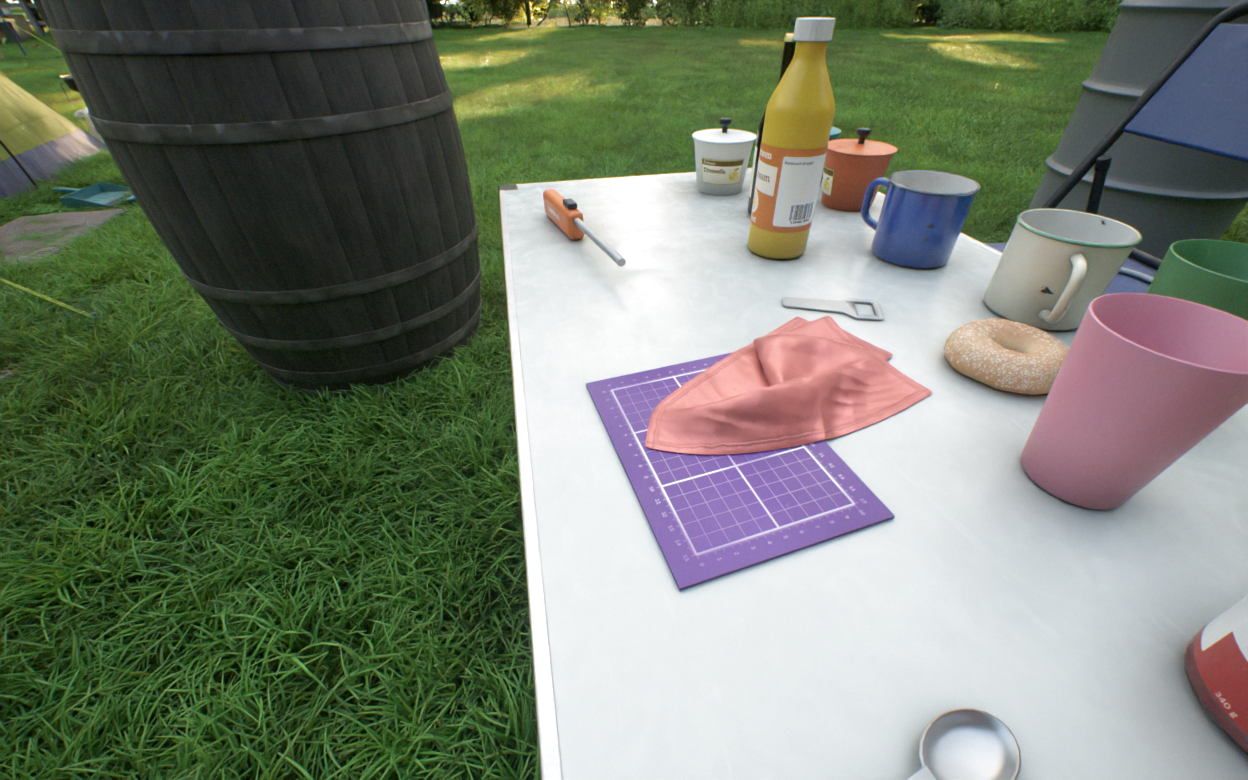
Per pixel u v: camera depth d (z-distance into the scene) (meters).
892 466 0.318
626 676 0.220
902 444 0.334
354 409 1.174
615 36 12.248
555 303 0.488
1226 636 0.202
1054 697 0.213
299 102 0.881
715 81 5.716
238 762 0.639
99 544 0.926
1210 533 0.278
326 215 0.983
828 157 0.674
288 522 0.972
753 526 0.279
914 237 0.527
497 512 0.960
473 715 0.708
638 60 7.555
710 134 0.722
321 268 1.034
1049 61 7.247
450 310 1.290
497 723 0.664
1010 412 0.359
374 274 1.090
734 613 0.243
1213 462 0.320
